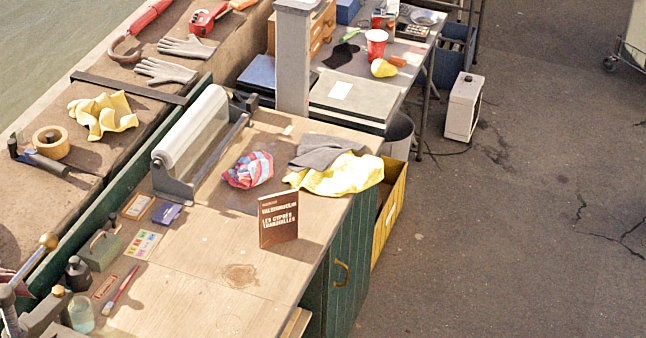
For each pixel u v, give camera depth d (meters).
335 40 3.339
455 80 4.374
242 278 2.287
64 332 1.953
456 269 3.451
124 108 2.697
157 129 2.626
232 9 3.154
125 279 2.269
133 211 2.465
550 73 4.581
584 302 3.327
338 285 2.609
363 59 3.241
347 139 2.753
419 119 4.221
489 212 3.717
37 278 2.149
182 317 2.177
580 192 3.836
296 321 2.618
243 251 2.366
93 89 2.786
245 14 3.184
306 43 2.681
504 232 3.623
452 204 3.751
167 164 2.488
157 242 2.379
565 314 3.277
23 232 2.268
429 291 3.355
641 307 3.310
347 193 2.564
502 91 4.433
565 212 3.730
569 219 3.696
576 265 3.483
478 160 3.990
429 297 3.331
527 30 4.922
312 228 2.445
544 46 4.793
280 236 2.378
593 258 3.516
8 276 2.070
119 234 2.399
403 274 3.422
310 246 2.389
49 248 1.823
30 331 1.811
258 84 3.014
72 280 2.196
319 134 2.771
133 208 2.474
